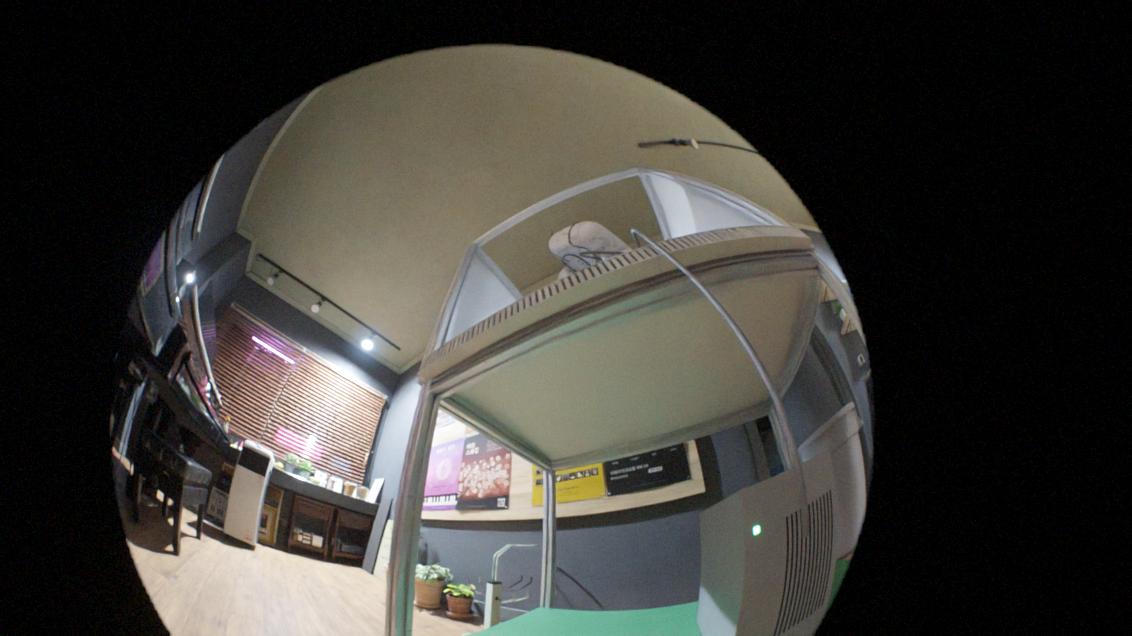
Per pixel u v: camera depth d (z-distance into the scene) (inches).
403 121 19.92
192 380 11.55
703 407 20.95
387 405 126.07
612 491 39.16
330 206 44.80
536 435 30.24
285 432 74.76
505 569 46.48
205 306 14.88
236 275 45.44
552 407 24.19
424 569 49.50
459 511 60.72
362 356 117.66
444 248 70.97
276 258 56.25
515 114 20.85
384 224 58.57
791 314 5.70
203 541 17.34
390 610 12.41
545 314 13.58
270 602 17.75
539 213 56.43
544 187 46.88
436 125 24.23
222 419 48.85
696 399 19.89
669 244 7.98
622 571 32.15
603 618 19.53
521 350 15.39
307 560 55.36
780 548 3.44
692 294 8.85
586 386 20.61
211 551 17.12
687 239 7.26
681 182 10.68
